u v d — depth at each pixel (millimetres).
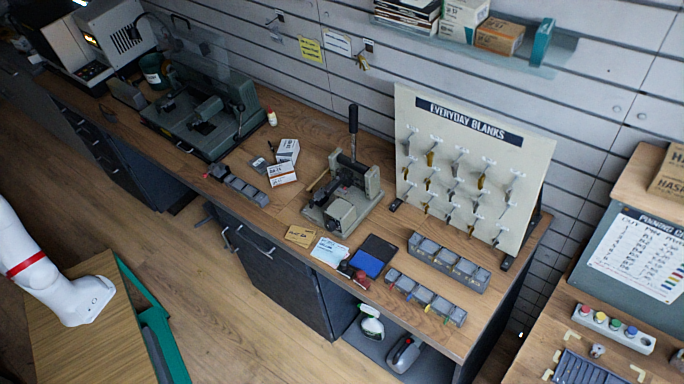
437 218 1578
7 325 2572
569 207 1467
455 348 1297
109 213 3006
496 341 2163
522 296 1965
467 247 1494
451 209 1471
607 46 1069
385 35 1477
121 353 1683
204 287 2575
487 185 1289
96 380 1631
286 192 1731
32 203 3146
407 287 1394
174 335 2415
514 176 1199
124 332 1735
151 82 2194
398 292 1425
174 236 2825
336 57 1699
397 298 1413
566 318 1353
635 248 1160
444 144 1290
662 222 1061
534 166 1135
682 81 1020
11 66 2722
